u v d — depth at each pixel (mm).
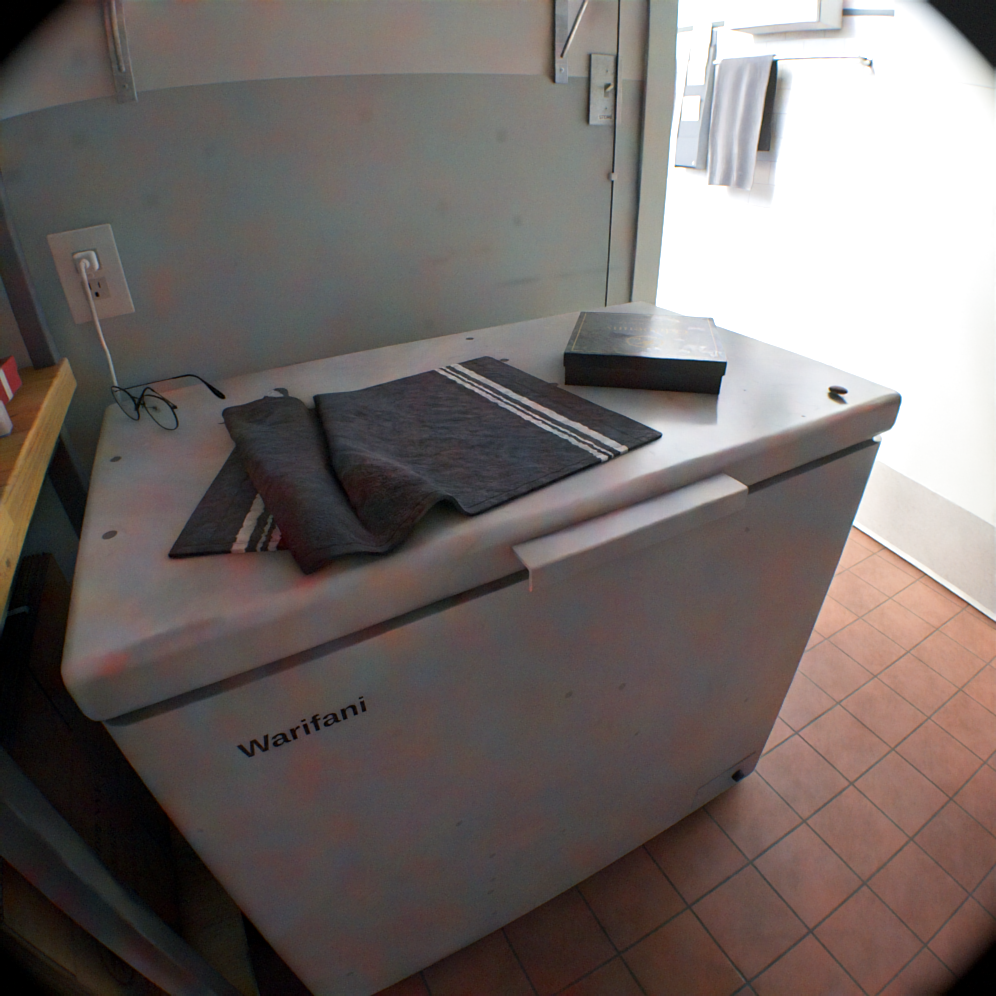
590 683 641
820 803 1085
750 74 1701
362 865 609
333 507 448
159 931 510
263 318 873
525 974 869
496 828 707
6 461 486
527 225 1001
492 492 498
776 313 2014
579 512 493
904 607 1533
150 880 765
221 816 471
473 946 908
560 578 468
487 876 768
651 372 678
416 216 906
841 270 1742
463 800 636
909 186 1388
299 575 419
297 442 558
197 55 666
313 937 642
